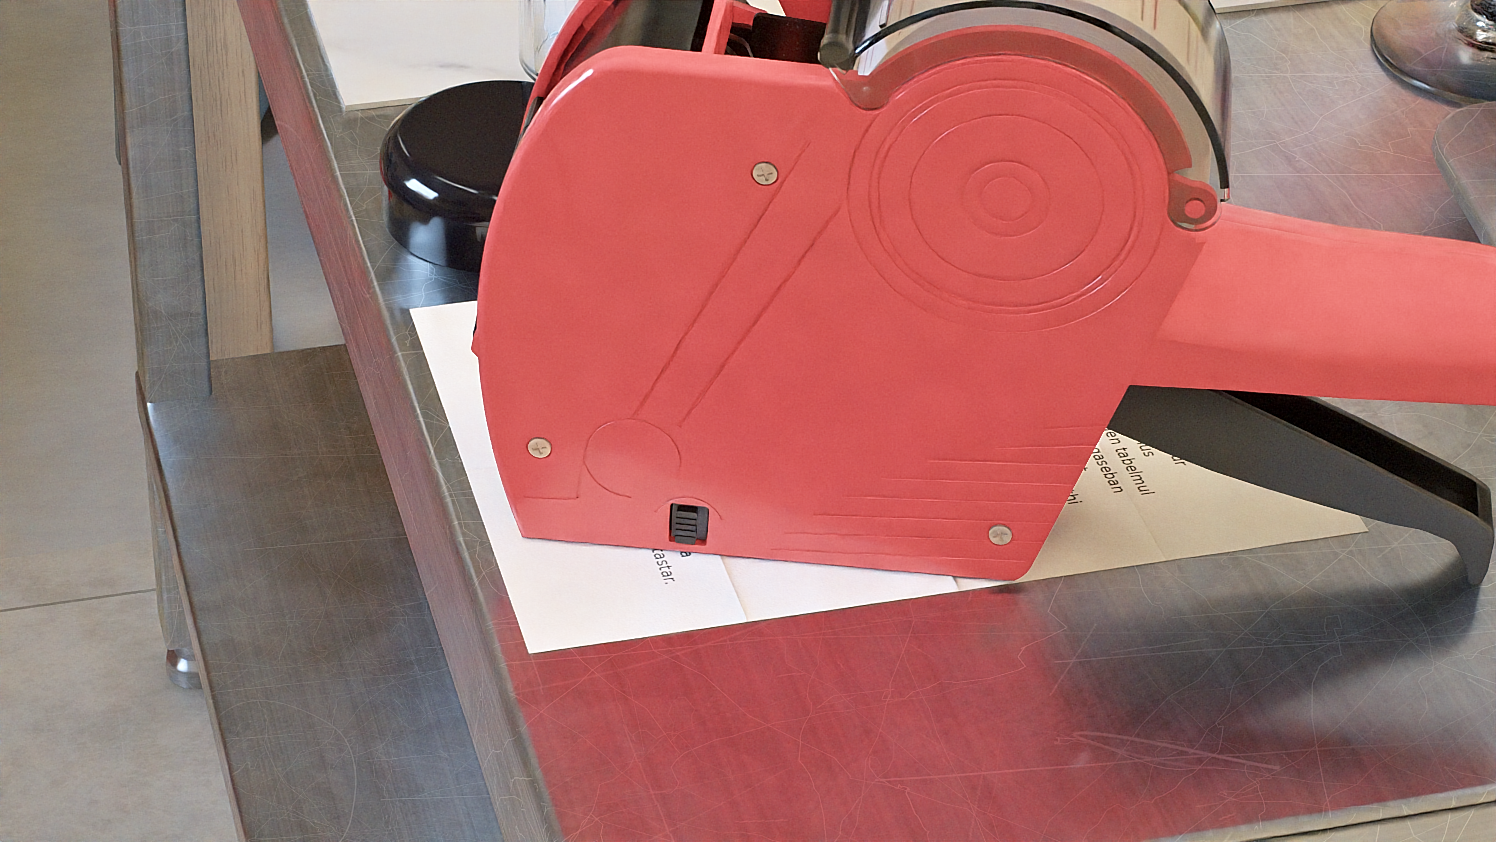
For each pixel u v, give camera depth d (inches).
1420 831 28.54
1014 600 30.25
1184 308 28.83
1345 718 29.14
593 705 29.06
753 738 28.78
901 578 30.43
